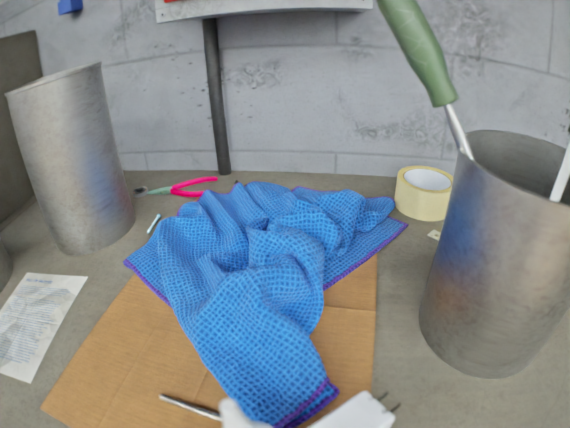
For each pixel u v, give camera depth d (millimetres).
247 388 258
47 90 318
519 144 282
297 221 402
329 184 602
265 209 480
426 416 241
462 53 481
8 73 487
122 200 474
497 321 228
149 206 558
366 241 443
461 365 270
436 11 451
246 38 526
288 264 329
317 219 402
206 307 311
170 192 588
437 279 285
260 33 518
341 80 546
